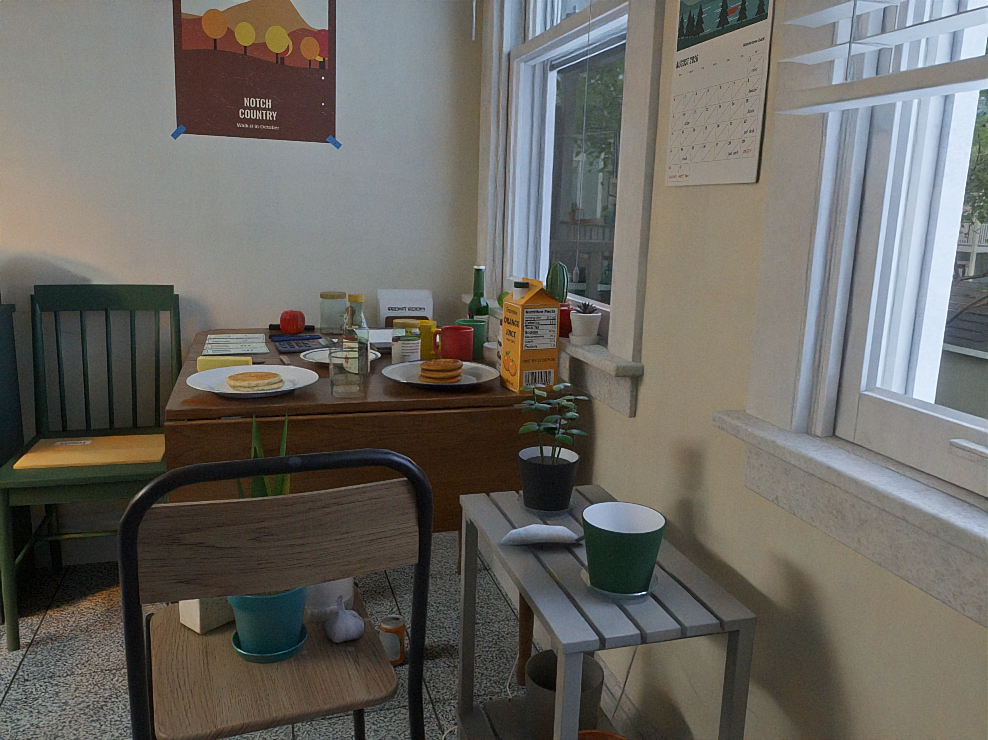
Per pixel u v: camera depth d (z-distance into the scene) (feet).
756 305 3.792
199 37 7.552
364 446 5.314
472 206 8.637
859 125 3.237
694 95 4.355
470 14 8.226
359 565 3.345
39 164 7.394
